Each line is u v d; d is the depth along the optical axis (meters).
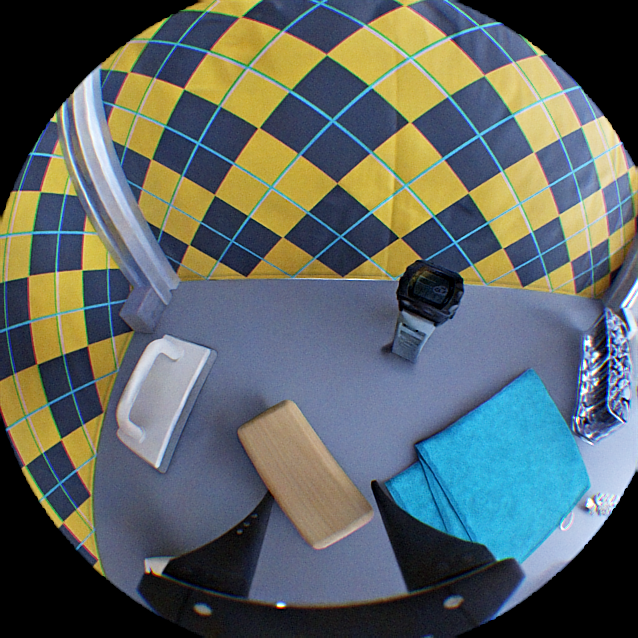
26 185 0.057
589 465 0.119
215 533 0.137
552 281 0.231
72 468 0.122
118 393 0.210
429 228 0.212
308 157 0.171
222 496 0.157
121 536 0.114
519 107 0.100
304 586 0.112
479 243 0.215
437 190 0.181
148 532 0.127
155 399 0.191
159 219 0.220
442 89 0.112
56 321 0.138
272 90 0.126
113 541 0.106
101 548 0.090
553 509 0.106
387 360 0.217
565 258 0.200
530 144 0.123
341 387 0.207
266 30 0.081
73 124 0.072
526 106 0.096
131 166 0.164
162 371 0.207
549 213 0.167
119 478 0.155
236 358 0.228
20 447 0.051
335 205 0.205
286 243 0.243
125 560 0.094
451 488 0.144
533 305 0.236
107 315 0.211
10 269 0.067
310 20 0.075
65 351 0.149
